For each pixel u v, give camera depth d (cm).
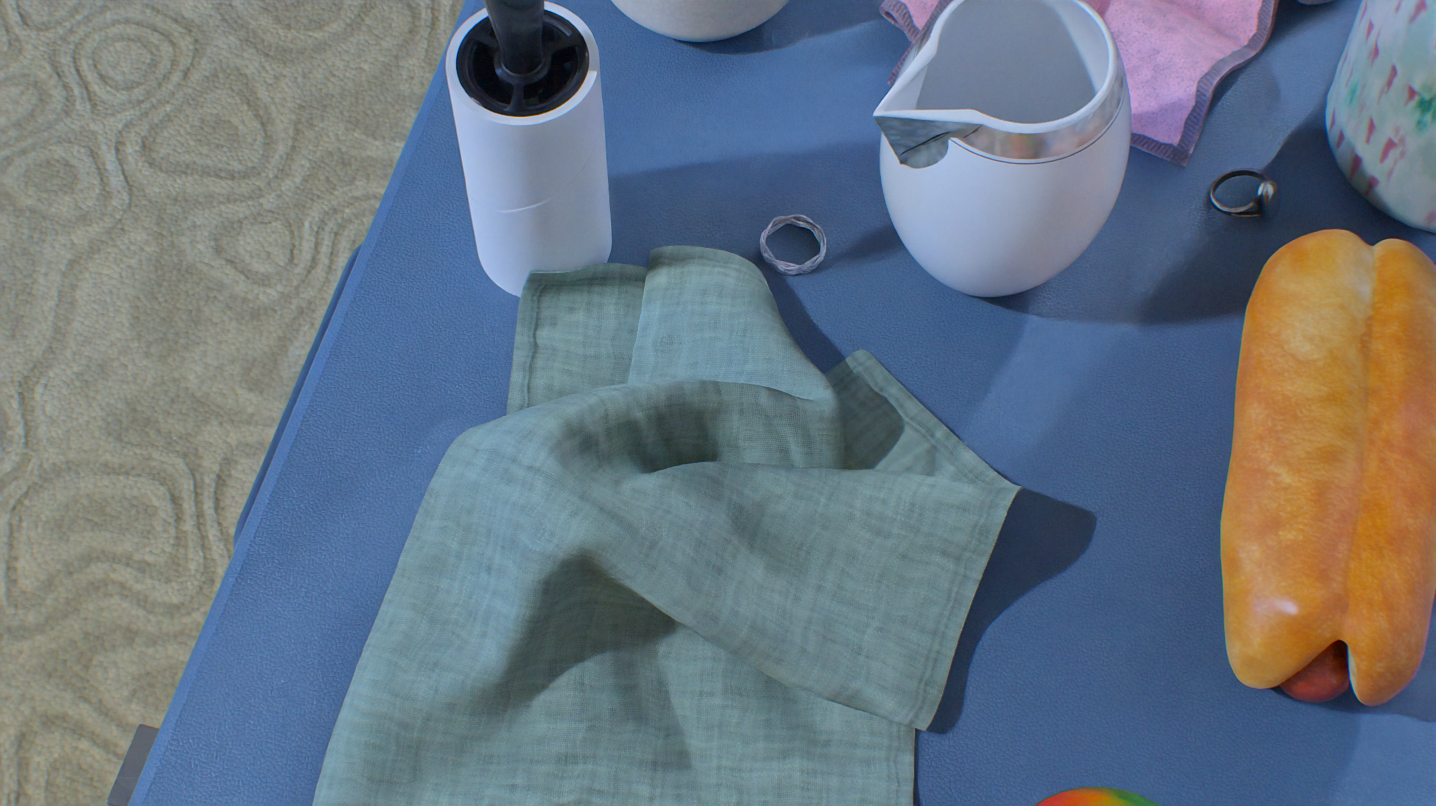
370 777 63.1
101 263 151.7
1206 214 73.4
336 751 63.4
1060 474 69.0
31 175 155.0
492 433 64.8
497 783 63.3
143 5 161.9
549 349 70.7
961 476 68.8
